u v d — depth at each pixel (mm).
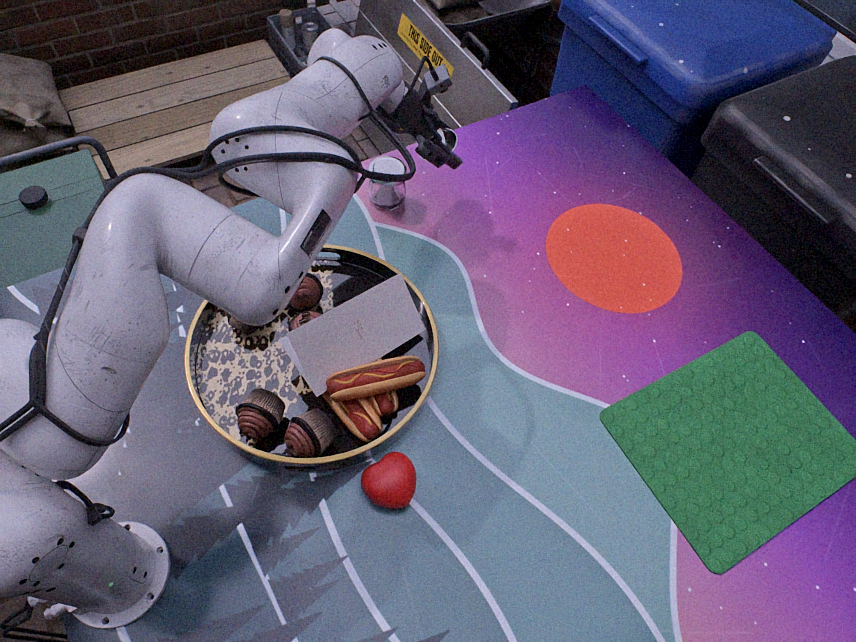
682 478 840
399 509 791
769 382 939
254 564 739
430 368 901
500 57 2608
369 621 715
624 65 1303
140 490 777
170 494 777
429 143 891
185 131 2197
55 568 494
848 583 782
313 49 800
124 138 2153
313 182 523
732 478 846
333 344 829
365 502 792
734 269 1067
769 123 1097
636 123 1370
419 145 895
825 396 937
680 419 891
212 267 497
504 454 844
